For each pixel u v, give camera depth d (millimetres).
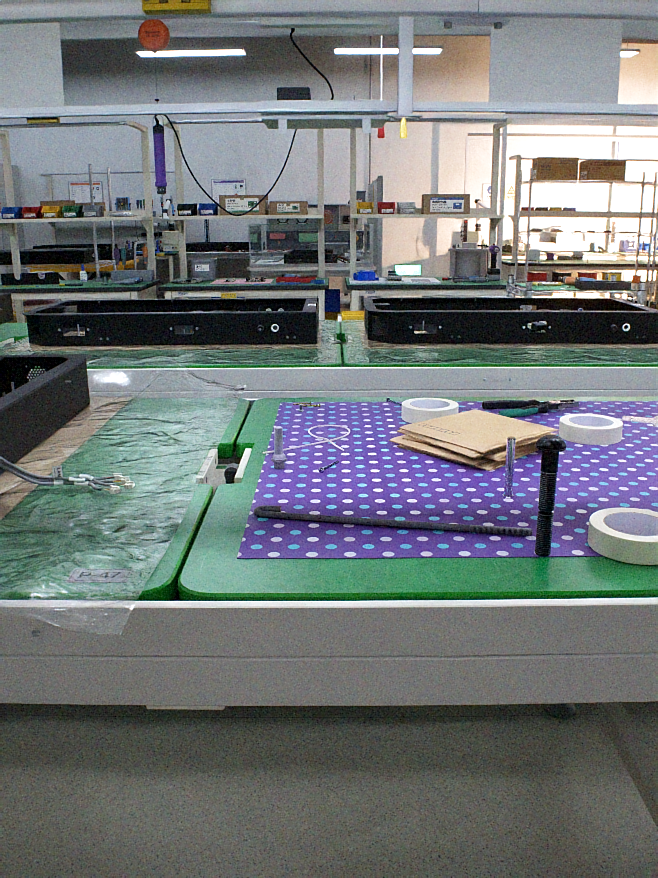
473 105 2196
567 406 1634
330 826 1589
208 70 9635
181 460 1324
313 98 9727
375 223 6594
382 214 4771
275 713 1963
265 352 2358
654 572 898
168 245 9645
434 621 845
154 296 5136
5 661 861
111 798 1665
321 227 5038
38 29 2147
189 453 1363
